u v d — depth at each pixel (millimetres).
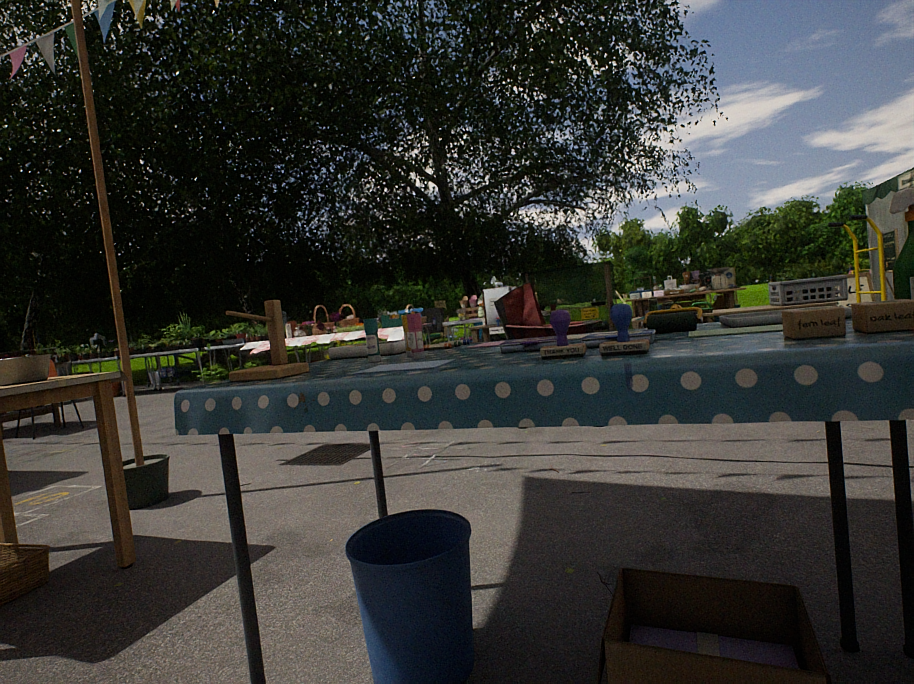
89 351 9108
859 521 1623
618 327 723
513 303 3344
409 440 3351
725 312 3579
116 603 1617
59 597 1700
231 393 883
